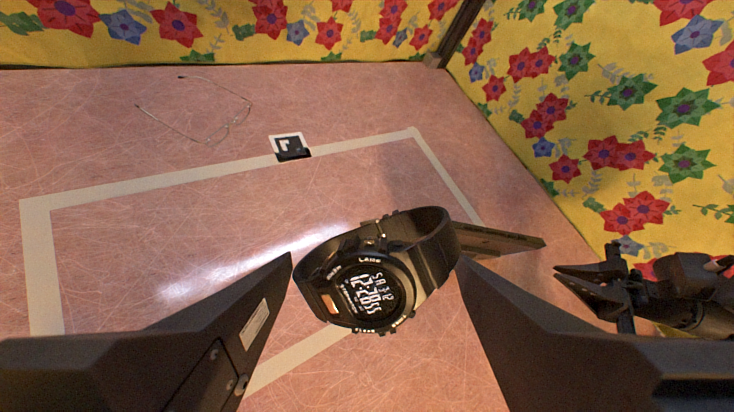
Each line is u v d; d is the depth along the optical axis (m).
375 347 0.387
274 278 0.105
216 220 0.399
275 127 0.521
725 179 0.466
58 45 0.408
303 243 0.427
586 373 0.057
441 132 0.696
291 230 0.430
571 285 0.403
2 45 0.387
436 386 0.389
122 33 0.439
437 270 0.098
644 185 0.557
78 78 0.434
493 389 0.415
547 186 0.723
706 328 0.336
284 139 0.514
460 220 0.566
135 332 0.061
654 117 0.517
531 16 0.631
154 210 0.377
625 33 0.512
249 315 0.089
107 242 0.341
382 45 0.713
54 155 0.368
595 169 0.618
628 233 0.598
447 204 0.576
